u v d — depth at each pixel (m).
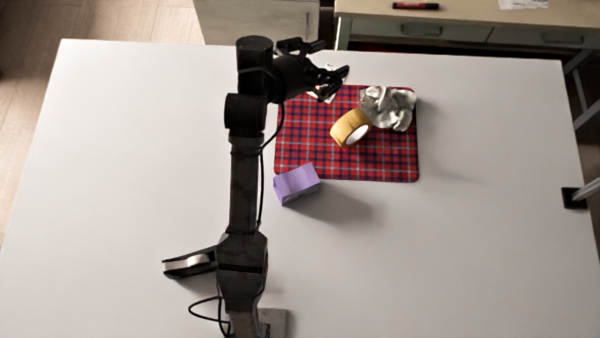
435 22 1.452
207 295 1.171
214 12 1.845
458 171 1.301
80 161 1.304
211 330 1.140
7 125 2.135
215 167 1.300
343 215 1.251
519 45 2.078
